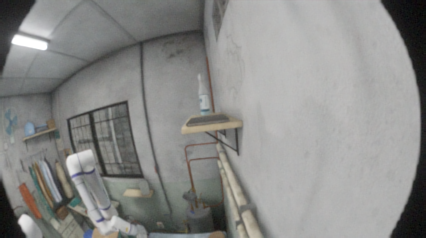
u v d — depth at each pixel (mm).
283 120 202
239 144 529
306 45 109
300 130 159
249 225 294
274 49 182
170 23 1048
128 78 1348
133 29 958
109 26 732
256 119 324
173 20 1004
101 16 535
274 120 234
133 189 1537
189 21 1075
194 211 1262
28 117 527
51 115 1276
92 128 1421
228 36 422
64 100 1290
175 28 1171
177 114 1440
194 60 1364
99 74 1304
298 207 154
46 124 1013
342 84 75
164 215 1630
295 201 165
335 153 94
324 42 79
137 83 1365
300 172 160
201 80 803
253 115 341
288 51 148
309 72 120
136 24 891
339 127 88
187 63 1366
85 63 1167
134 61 1322
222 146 1100
